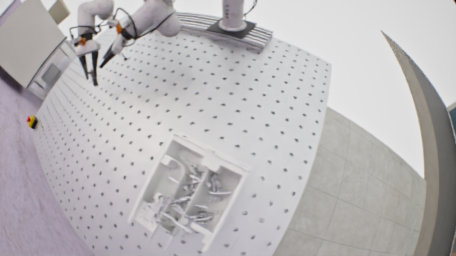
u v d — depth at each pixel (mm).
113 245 306
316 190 1110
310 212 1047
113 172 388
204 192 350
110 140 426
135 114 459
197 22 606
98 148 415
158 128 439
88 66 586
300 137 428
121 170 392
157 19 323
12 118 375
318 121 448
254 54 555
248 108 462
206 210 351
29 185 293
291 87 495
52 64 1310
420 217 803
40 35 601
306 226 1007
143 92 491
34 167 413
